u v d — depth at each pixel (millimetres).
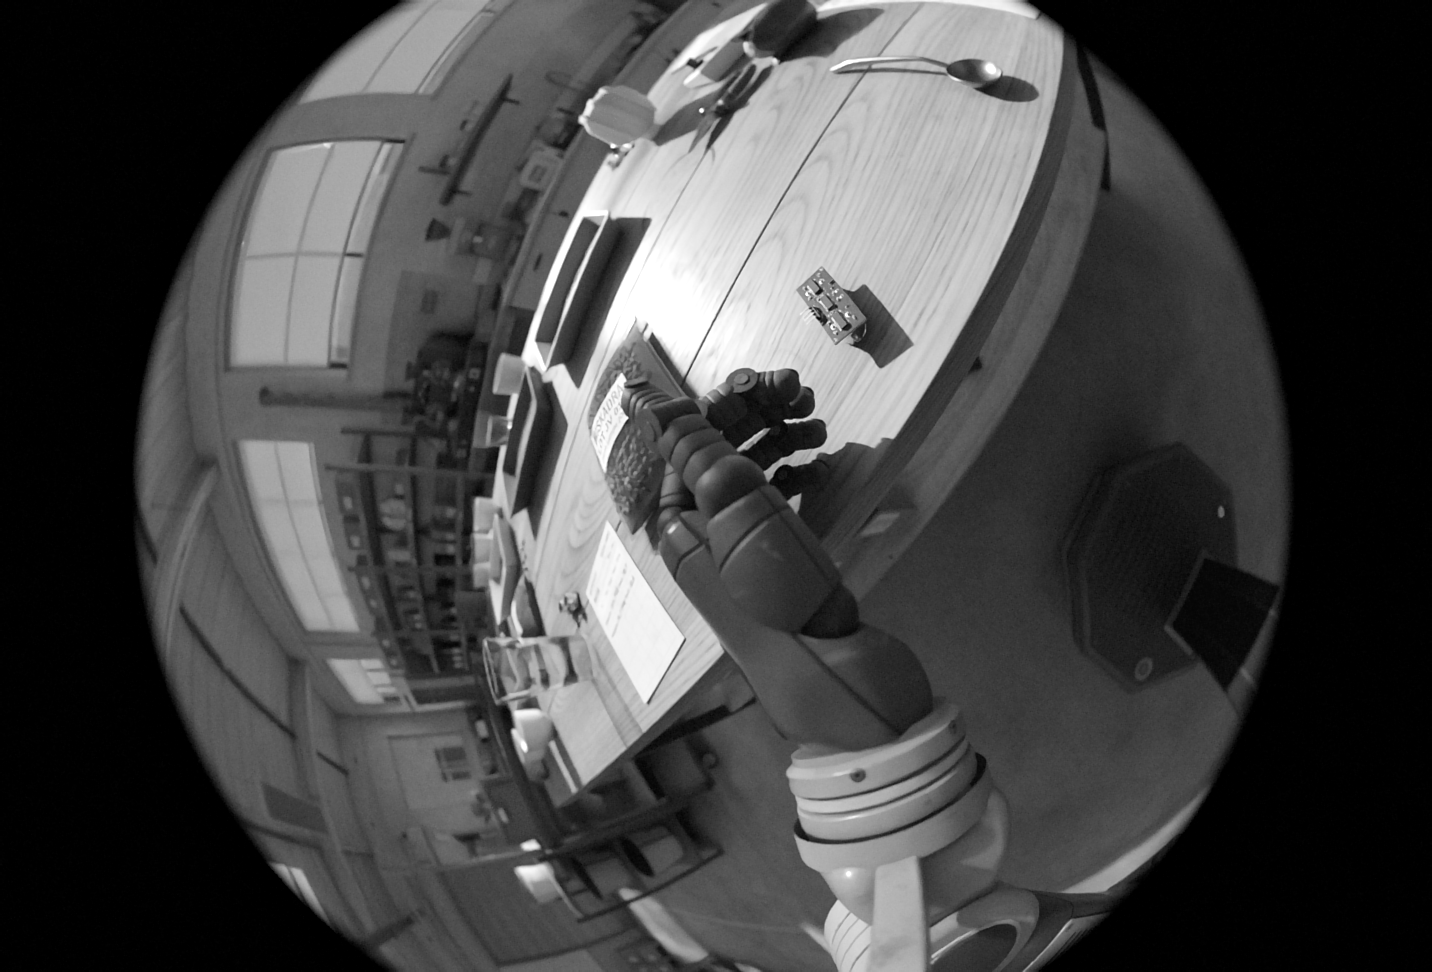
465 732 4345
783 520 96
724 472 102
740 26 215
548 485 499
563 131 1036
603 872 1123
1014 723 629
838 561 758
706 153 264
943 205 118
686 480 112
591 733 398
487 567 896
